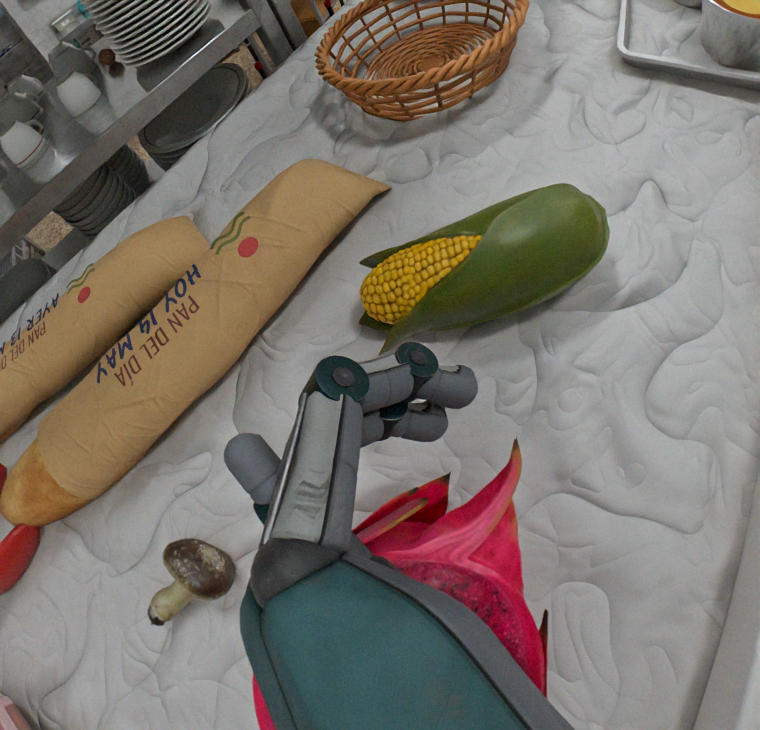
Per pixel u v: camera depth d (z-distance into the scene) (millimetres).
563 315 131
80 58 608
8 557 82
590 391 96
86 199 552
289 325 205
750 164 109
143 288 232
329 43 346
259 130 389
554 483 73
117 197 603
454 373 80
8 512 104
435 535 53
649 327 99
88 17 2009
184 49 473
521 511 70
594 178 176
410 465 110
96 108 460
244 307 189
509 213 143
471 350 144
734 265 87
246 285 196
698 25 190
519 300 126
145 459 152
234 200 316
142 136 590
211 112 598
